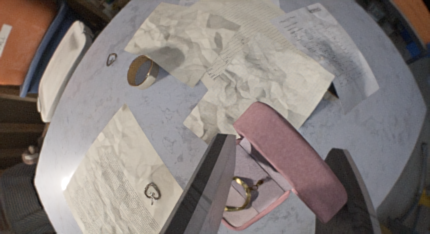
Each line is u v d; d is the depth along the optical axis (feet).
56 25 1.359
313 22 0.612
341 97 0.537
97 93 1.055
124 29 0.984
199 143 0.835
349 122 0.598
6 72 1.126
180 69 0.839
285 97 0.694
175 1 0.857
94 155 1.072
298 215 0.692
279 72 0.696
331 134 0.637
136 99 0.942
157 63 0.826
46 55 1.668
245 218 0.251
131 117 0.954
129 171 0.970
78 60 1.346
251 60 0.733
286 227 0.710
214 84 0.799
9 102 2.265
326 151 0.648
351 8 0.484
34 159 2.482
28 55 1.379
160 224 0.920
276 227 0.726
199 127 0.830
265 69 0.716
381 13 1.135
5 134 2.619
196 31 0.814
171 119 0.876
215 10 0.778
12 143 3.104
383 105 0.499
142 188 0.945
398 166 0.454
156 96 0.900
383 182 0.506
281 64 0.688
